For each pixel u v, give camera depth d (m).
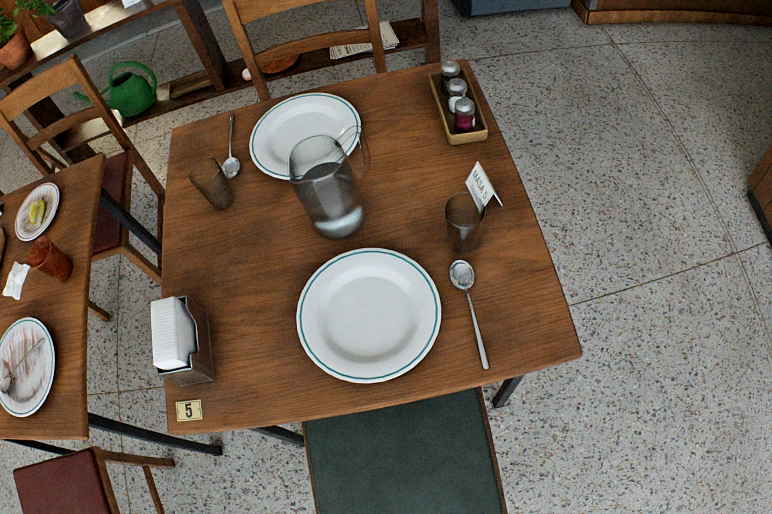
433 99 0.986
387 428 0.979
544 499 1.242
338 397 0.733
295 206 0.903
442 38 2.162
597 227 1.627
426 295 0.775
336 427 0.992
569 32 2.115
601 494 1.216
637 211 1.634
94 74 2.480
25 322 0.842
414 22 1.765
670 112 1.829
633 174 1.707
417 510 0.889
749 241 1.507
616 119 1.837
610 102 1.882
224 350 0.790
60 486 0.958
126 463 1.150
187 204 0.940
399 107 0.986
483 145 0.917
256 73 1.337
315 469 0.953
